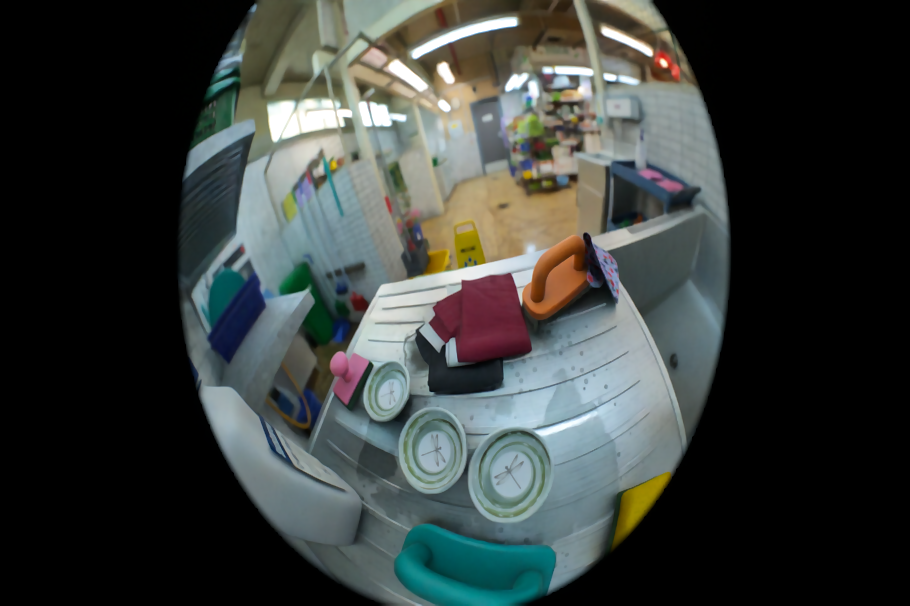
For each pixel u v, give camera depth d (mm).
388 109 4784
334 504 63
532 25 1676
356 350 337
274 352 174
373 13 745
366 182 1248
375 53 1425
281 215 1400
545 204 2570
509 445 136
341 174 1056
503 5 1739
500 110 4586
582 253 227
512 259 405
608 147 889
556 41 1970
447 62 3960
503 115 4640
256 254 1071
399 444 154
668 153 293
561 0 1208
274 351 175
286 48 617
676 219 197
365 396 217
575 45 1925
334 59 764
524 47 2485
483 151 5383
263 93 798
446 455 147
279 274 1418
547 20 1530
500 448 137
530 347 218
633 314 169
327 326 1716
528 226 2232
